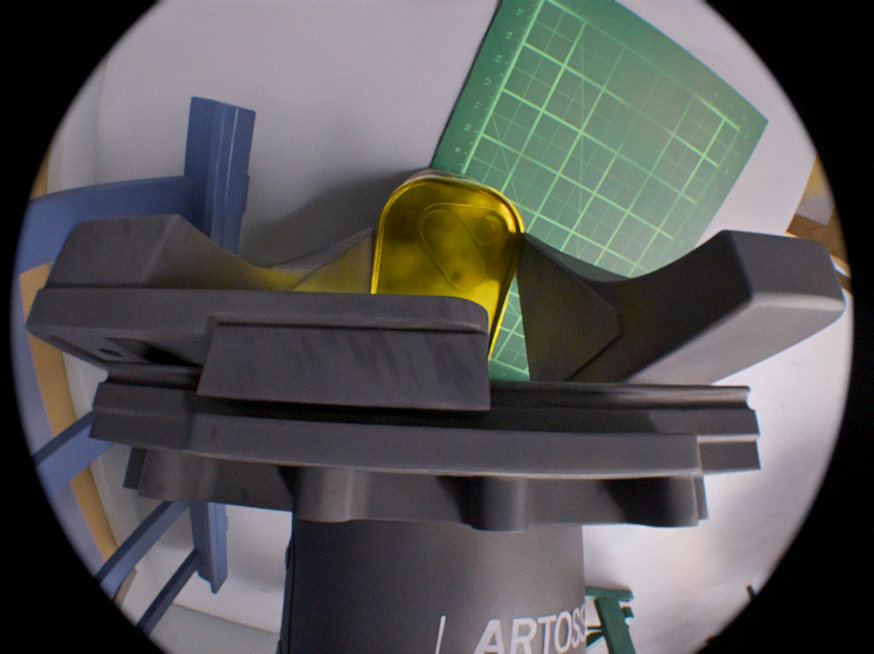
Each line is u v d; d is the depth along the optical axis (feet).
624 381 0.227
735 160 0.653
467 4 0.561
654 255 0.746
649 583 6.893
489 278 0.488
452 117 0.635
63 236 0.373
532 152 0.661
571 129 0.641
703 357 0.179
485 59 0.592
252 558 1.286
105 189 0.410
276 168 0.684
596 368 0.265
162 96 0.616
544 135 0.647
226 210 0.569
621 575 6.666
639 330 0.206
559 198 0.698
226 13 0.557
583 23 0.560
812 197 3.393
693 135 0.637
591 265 0.329
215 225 0.557
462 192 0.444
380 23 0.575
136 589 1.218
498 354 0.857
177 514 0.844
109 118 0.625
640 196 0.692
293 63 0.601
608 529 5.912
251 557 1.283
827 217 3.479
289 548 0.196
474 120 0.637
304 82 0.616
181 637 1.408
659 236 0.728
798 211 3.482
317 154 0.673
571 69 0.595
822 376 4.518
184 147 0.661
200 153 0.536
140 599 1.255
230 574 1.353
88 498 0.943
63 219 0.364
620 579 6.741
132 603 1.175
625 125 0.635
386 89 0.624
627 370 0.220
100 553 1.015
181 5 0.540
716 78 0.586
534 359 0.422
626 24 0.557
